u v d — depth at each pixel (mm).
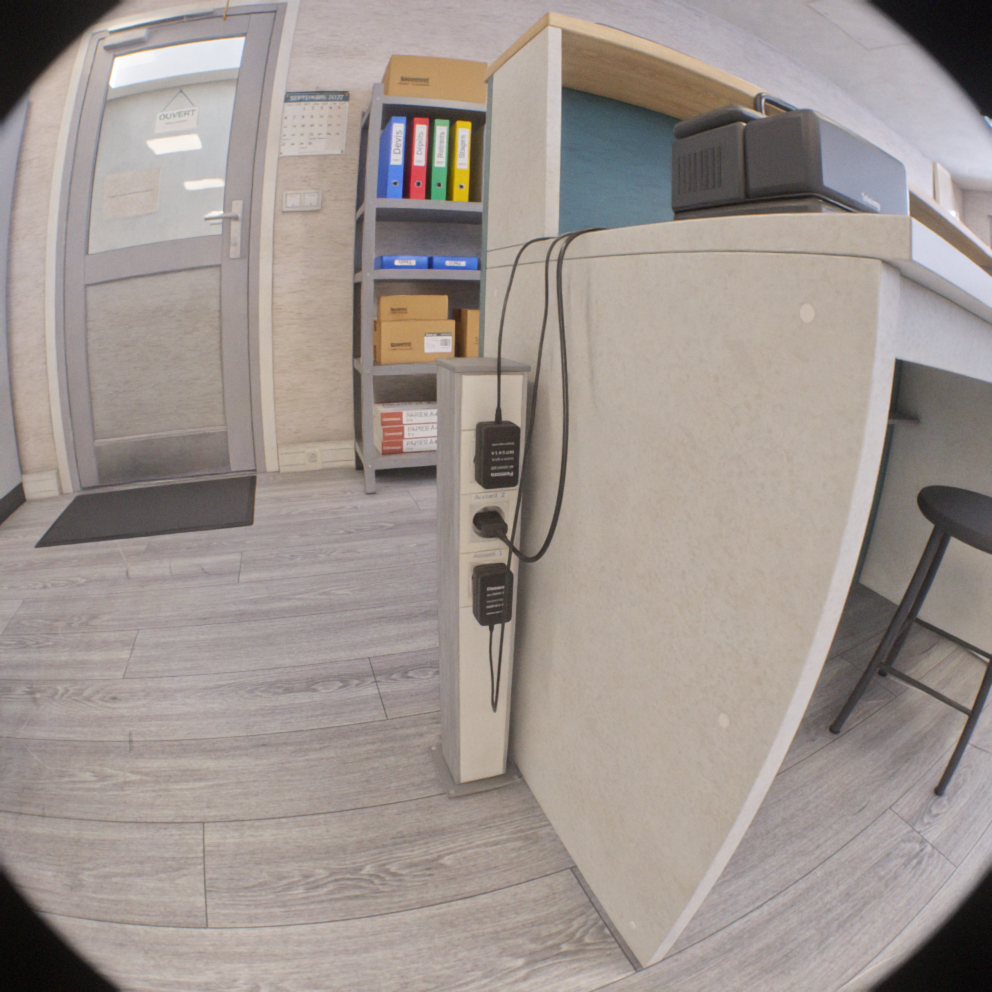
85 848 503
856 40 1766
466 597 650
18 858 425
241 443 2117
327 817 680
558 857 637
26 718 705
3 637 909
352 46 1675
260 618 1171
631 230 412
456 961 474
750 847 617
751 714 332
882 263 211
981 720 747
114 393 1853
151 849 547
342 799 718
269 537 1584
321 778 753
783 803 688
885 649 749
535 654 691
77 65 1210
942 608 1067
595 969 460
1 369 1496
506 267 665
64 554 1353
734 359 329
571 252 509
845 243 228
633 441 452
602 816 541
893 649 927
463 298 2242
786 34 2025
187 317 1880
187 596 1225
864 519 263
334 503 1871
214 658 1010
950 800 588
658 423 417
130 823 579
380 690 976
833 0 1464
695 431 376
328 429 2229
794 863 571
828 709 888
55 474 1786
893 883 479
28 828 486
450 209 1732
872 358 228
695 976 430
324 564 1443
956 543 1027
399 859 624
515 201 617
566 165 715
